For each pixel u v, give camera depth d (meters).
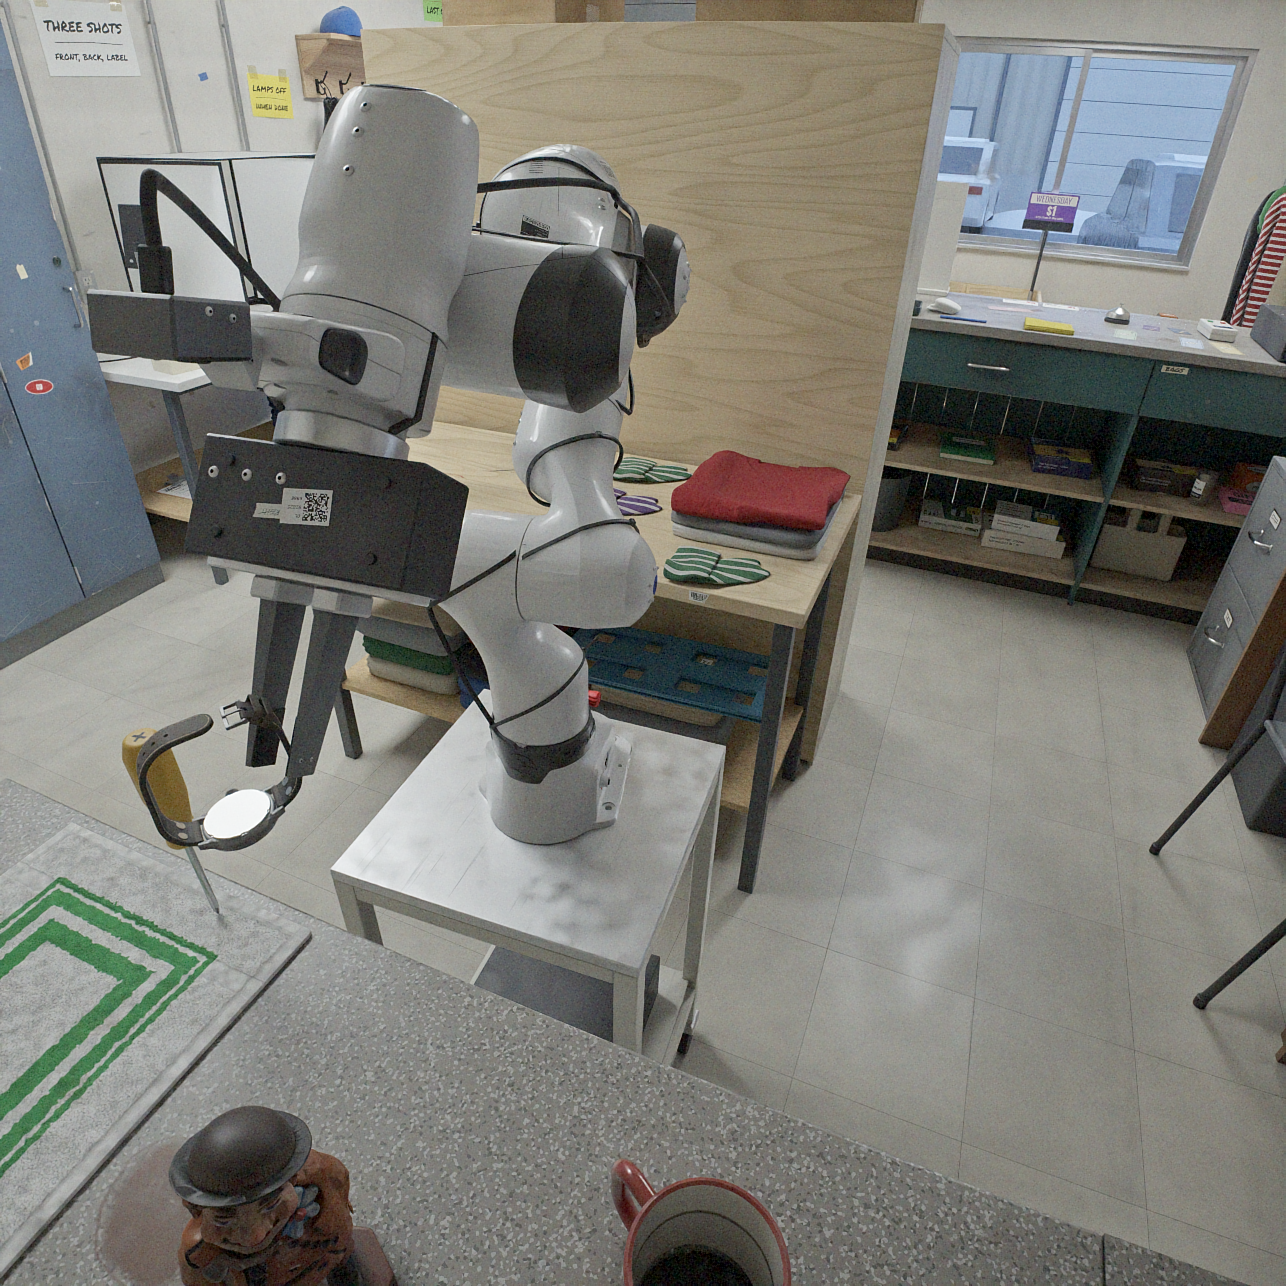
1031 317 2.753
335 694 0.434
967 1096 1.439
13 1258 0.439
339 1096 0.534
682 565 1.385
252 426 3.698
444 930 1.712
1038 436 3.237
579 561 0.774
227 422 3.563
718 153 1.522
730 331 1.685
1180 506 2.715
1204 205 3.974
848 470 1.737
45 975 0.594
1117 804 2.091
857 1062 1.491
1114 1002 1.603
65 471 2.470
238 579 2.959
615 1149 0.513
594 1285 0.449
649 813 1.008
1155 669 2.635
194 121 3.056
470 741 1.113
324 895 1.777
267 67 3.290
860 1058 1.498
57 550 2.505
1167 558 2.906
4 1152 0.487
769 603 1.329
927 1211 0.485
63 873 0.676
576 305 0.459
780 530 1.459
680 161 1.555
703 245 1.618
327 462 0.402
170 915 0.646
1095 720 2.393
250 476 0.411
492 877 0.915
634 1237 0.389
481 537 0.794
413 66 1.654
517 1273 0.452
